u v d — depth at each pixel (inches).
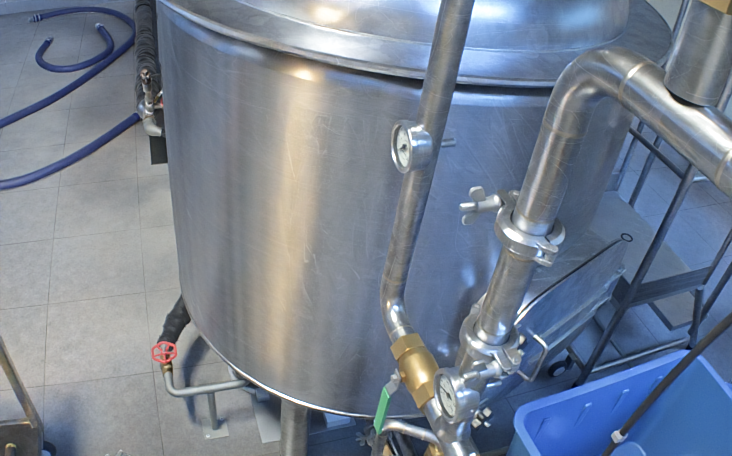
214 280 53.93
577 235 50.98
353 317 48.09
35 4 181.51
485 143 38.16
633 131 68.23
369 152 38.68
